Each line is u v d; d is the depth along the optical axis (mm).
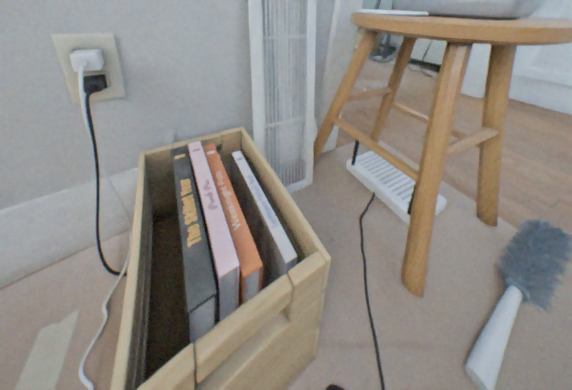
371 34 479
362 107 1060
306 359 318
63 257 435
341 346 345
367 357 340
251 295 269
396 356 345
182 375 195
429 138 375
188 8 405
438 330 374
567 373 367
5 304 388
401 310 386
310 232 295
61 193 405
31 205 391
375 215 531
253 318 224
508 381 347
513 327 393
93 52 333
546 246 470
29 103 348
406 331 367
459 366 348
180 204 314
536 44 314
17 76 333
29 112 352
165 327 347
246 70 505
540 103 1206
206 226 292
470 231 521
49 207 399
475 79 1258
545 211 601
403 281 413
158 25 391
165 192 464
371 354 343
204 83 467
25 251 403
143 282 293
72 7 333
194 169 362
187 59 433
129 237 462
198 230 282
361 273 423
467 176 681
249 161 478
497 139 475
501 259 440
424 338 364
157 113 441
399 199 538
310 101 548
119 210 454
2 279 403
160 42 401
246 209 416
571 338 398
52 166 390
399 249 468
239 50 480
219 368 239
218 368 239
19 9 313
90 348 338
